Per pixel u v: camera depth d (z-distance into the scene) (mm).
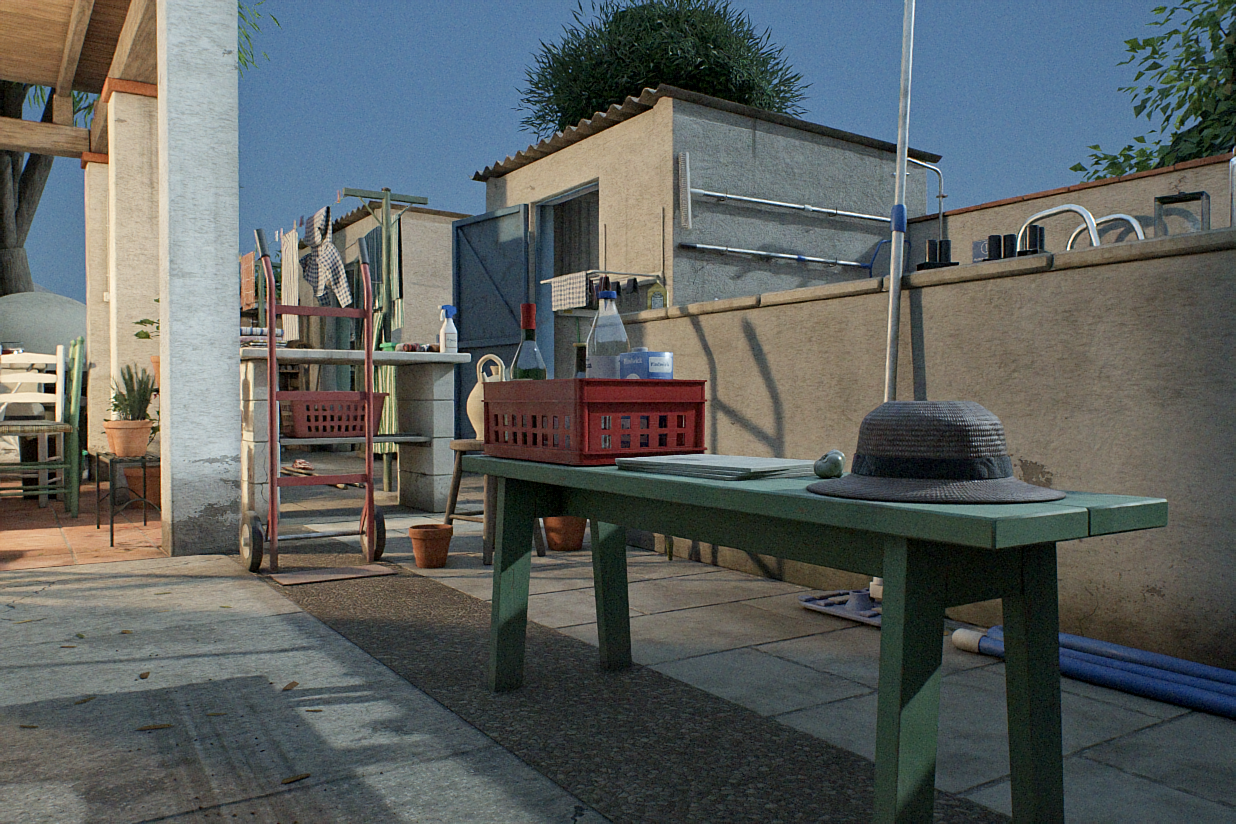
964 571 1073
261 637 2260
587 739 1575
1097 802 1325
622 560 1985
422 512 4784
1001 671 1965
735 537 1449
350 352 4436
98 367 6678
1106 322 2073
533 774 1429
